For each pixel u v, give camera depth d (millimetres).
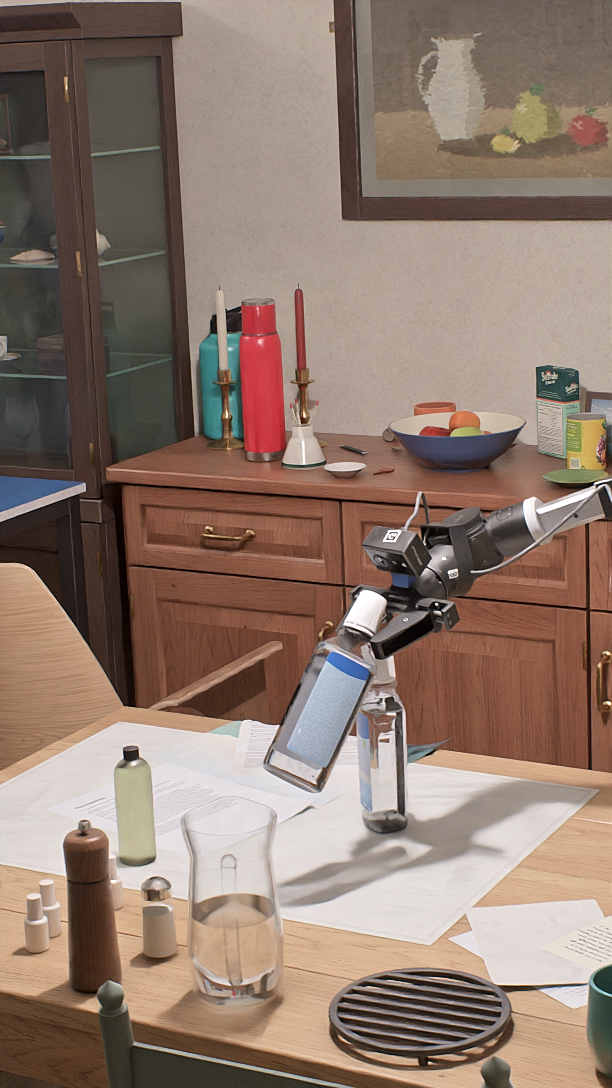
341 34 4194
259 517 4028
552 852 2424
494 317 4198
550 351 4155
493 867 2385
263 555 4042
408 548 2339
